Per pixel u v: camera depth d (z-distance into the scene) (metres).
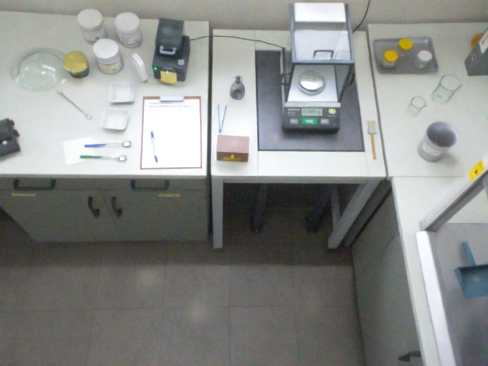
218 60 2.076
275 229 2.731
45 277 2.563
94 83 1.995
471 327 1.647
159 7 2.121
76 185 1.976
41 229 2.381
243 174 1.855
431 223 1.709
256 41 2.129
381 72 2.066
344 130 1.960
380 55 2.123
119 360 2.411
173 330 2.479
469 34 2.191
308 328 2.514
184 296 2.551
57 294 2.530
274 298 2.569
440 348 1.614
